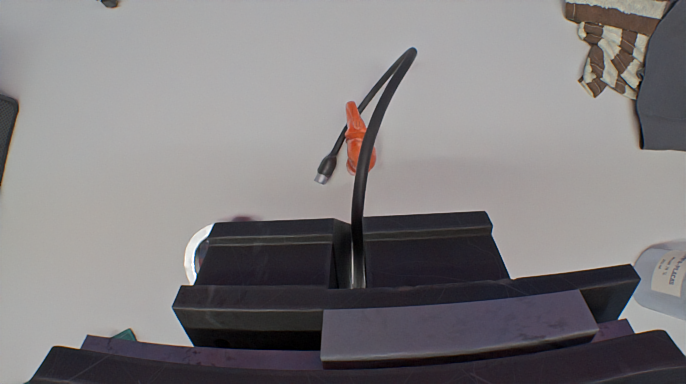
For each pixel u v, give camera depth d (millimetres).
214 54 287
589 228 289
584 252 288
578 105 293
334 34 290
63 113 282
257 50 288
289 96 287
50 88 283
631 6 265
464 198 287
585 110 293
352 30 291
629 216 291
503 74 292
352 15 291
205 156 284
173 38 287
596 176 291
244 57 288
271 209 283
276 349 59
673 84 278
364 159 151
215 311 54
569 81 294
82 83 284
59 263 277
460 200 287
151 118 284
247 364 51
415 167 287
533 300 51
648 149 283
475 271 62
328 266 65
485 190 288
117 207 280
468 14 294
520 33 295
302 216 284
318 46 290
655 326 287
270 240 71
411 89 290
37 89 282
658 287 249
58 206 279
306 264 66
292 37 289
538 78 293
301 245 70
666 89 281
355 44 290
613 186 291
